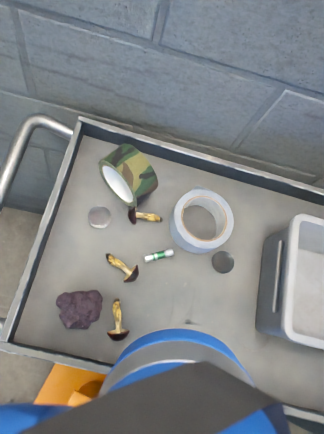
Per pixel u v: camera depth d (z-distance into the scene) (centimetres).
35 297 54.9
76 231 59.4
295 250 52.6
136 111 63.2
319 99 52.0
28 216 139.6
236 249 63.9
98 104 63.4
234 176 67.2
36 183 107.8
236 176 67.0
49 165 93.3
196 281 60.6
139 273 59.2
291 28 41.7
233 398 10.6
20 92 64.7
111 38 48.5
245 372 14.9
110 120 67.6
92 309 51.9
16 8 46.8
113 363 54.1
